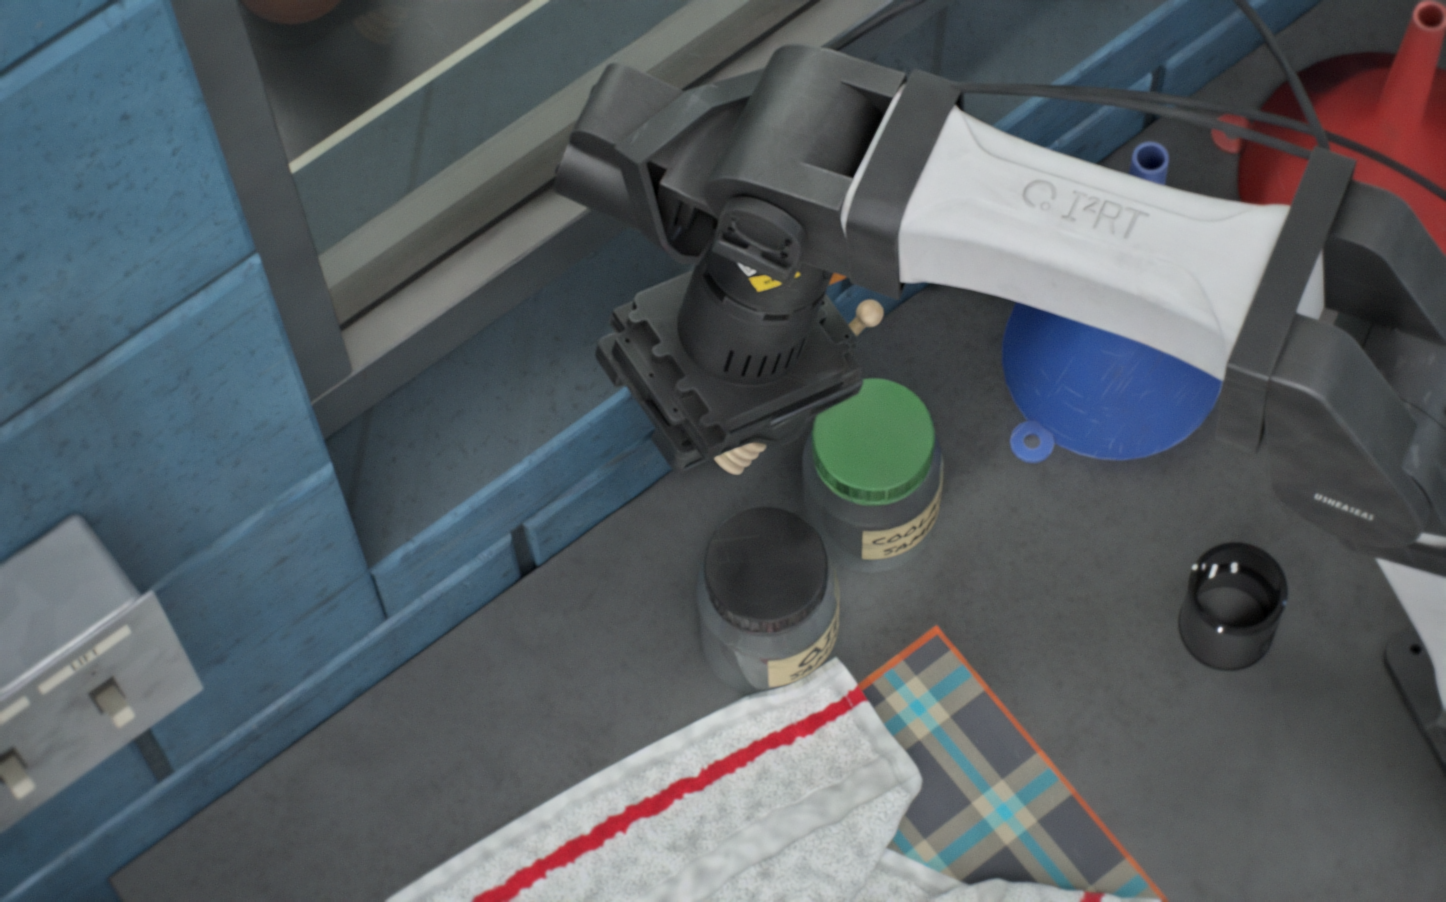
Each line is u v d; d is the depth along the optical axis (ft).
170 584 4.705
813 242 4.467
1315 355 4.141
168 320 4.127
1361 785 5.412
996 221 4.314
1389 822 5.386
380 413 5.272
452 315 5.210
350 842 5.401
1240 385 4.173
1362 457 4.216
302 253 4.731
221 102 4.276
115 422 4.222
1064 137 5.706
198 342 4.203
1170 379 5.579
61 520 4.330
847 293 5.595
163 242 3.959
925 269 4.433
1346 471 4.272
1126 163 5.867
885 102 4.435
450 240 5.201
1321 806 5.399
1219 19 5.731
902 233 4.359
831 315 5.018
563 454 5.287
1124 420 5.583
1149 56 5.644
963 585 5.559
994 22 5.534
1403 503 4.283
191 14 4.074
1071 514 5.606
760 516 5.257
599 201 4.696
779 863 5.303
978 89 4.401
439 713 5.485
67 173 3.702
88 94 3.607
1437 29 5.303
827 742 5.435
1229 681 5.485
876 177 4.353
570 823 5.392
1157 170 5.052
